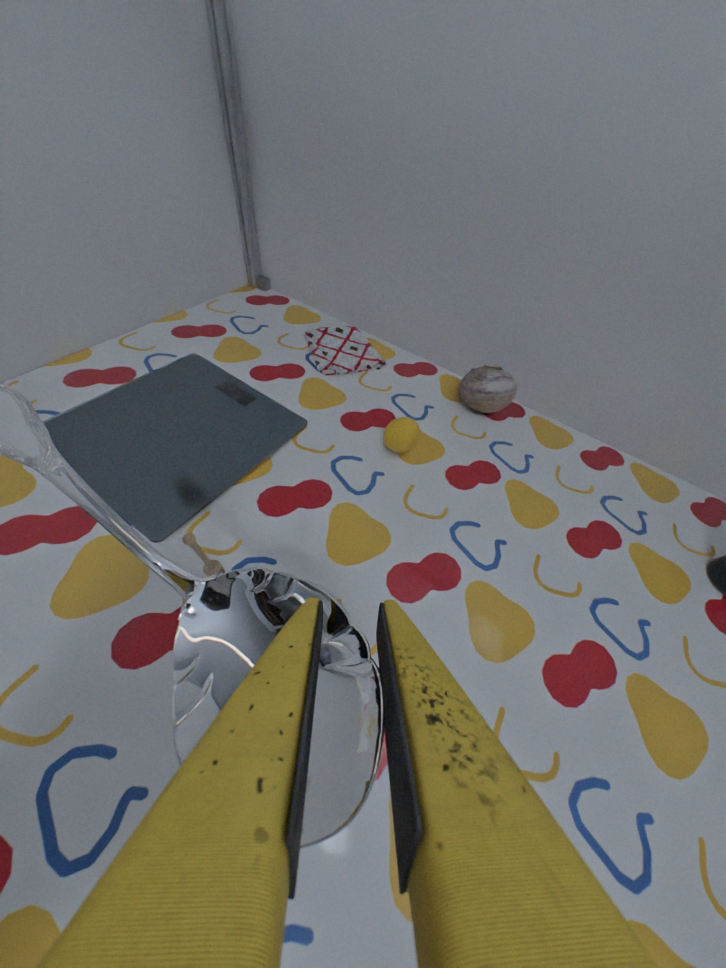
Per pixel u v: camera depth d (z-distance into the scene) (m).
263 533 0.422
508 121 0.429
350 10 0.431
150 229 0.579
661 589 0.467
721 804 0.320
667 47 0.332
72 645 0.317
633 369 0.550
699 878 0.284
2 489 0.401
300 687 0.062
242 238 0.745
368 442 0.554
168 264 0.637
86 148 0.455
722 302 0.440
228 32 0.506
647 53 0.340
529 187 0.463
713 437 0.555
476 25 0.386
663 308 0.477
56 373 0.537
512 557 0.460
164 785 0.269
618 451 0.653
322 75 0.494
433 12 0.396
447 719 0.058
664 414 0.571
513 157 0.450
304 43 0.478
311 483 0.483
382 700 0.075
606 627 0.418
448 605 0.403
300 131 0.562
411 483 0.514
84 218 0.493
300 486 0.476
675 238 0.423
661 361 0.522
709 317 0.457
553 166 0.436
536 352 0.613
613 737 0.343
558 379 0.626
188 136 0.555
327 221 0.646
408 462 0.541
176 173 0.569
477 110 0.436
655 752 0.340
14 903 0.220
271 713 0.056
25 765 0.262
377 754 0.068
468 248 0.554
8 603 0.329
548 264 0.513
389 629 0.082
